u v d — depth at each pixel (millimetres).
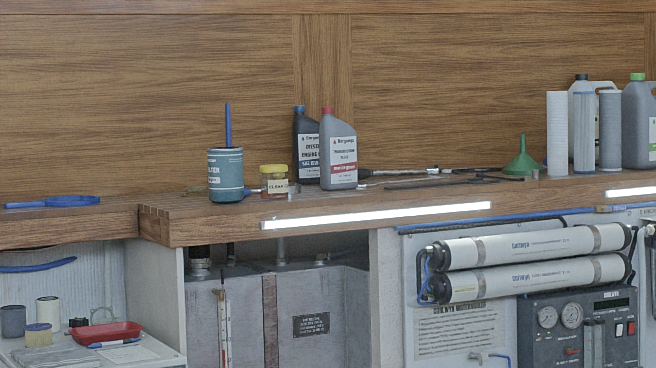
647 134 3560
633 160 3588
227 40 3374
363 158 3604
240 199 2979
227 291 3160
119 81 3239
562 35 3911
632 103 3575
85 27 3186
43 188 3166
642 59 4073
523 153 3557
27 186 3147
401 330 3183
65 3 3149
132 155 3271
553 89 3911
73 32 3172
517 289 3221
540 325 3276
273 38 3439
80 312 3237
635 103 3564
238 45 3391
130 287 3243
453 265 3123
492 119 3809
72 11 3159
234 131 3404
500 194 3274
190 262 3202
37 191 3160
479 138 3792
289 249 3512
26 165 3141
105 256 3215
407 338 3172
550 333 3286
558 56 3910
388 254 3147
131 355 2735
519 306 3314
